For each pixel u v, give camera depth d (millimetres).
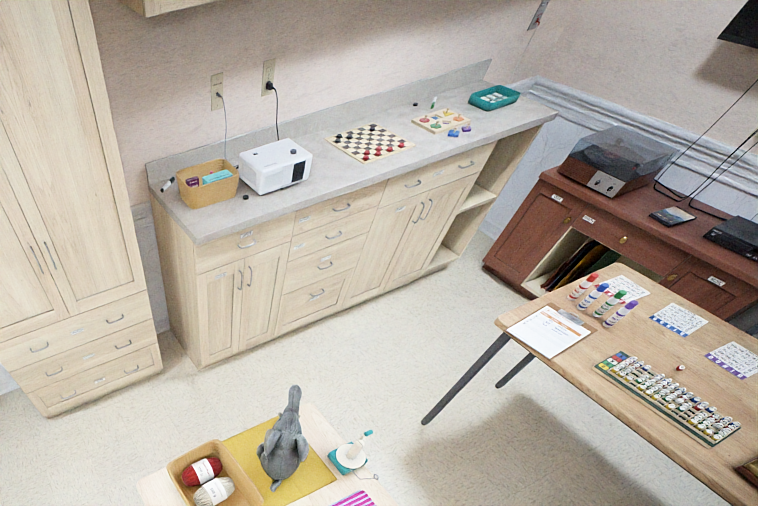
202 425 2184
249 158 1584
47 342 1745
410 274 2469
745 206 1817
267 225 1652
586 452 1971
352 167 1711
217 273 1743
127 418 2237
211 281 1766
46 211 1315
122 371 2142
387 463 2004
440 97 1997
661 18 1801
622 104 2020
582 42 2050
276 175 1576
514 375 2078
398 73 1877
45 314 1629
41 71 1033
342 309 2555
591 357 1327
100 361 1996
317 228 1794
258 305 2057
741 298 1705
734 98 1722
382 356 2357
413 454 2020
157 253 2082
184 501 1104
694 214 1864
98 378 2101
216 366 2393
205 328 2008
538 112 1860
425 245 2296
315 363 2360
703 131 1832
